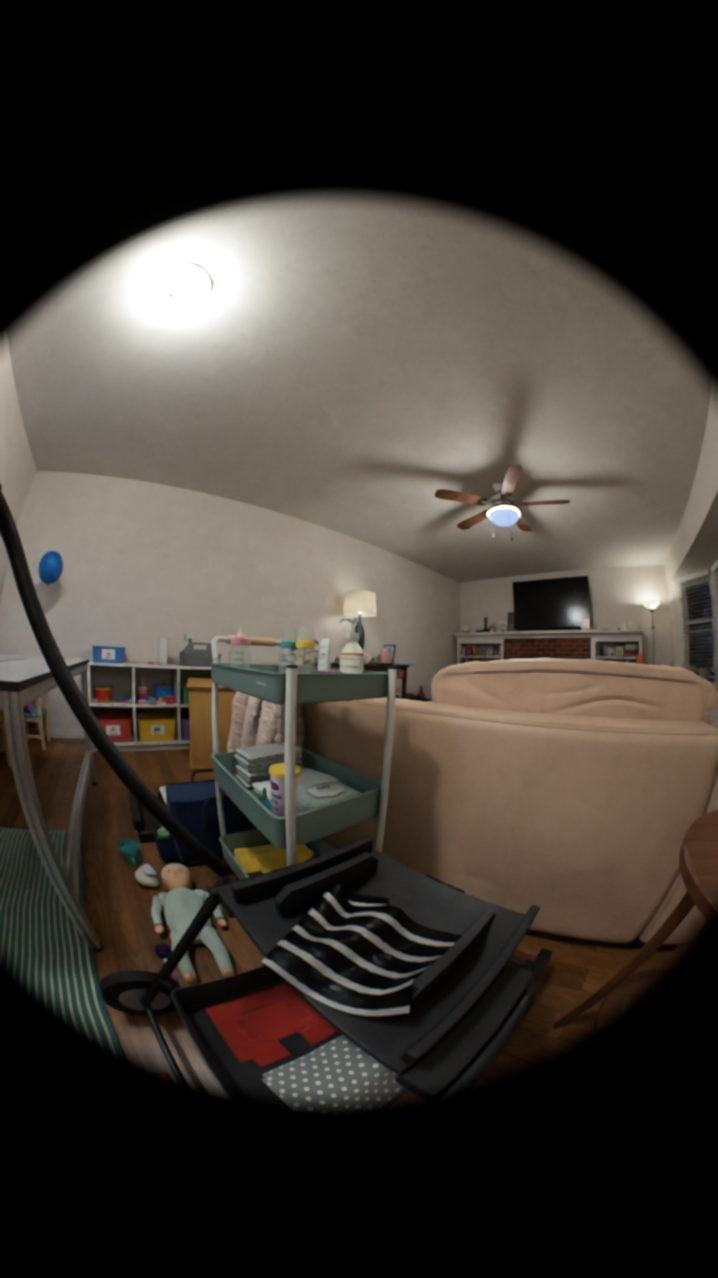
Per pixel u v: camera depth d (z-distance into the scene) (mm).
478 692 837
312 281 547
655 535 1994
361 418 1638
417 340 901
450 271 407
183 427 1570
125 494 2082
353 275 512
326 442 1935
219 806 859
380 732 896
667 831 274
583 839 437
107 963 264
